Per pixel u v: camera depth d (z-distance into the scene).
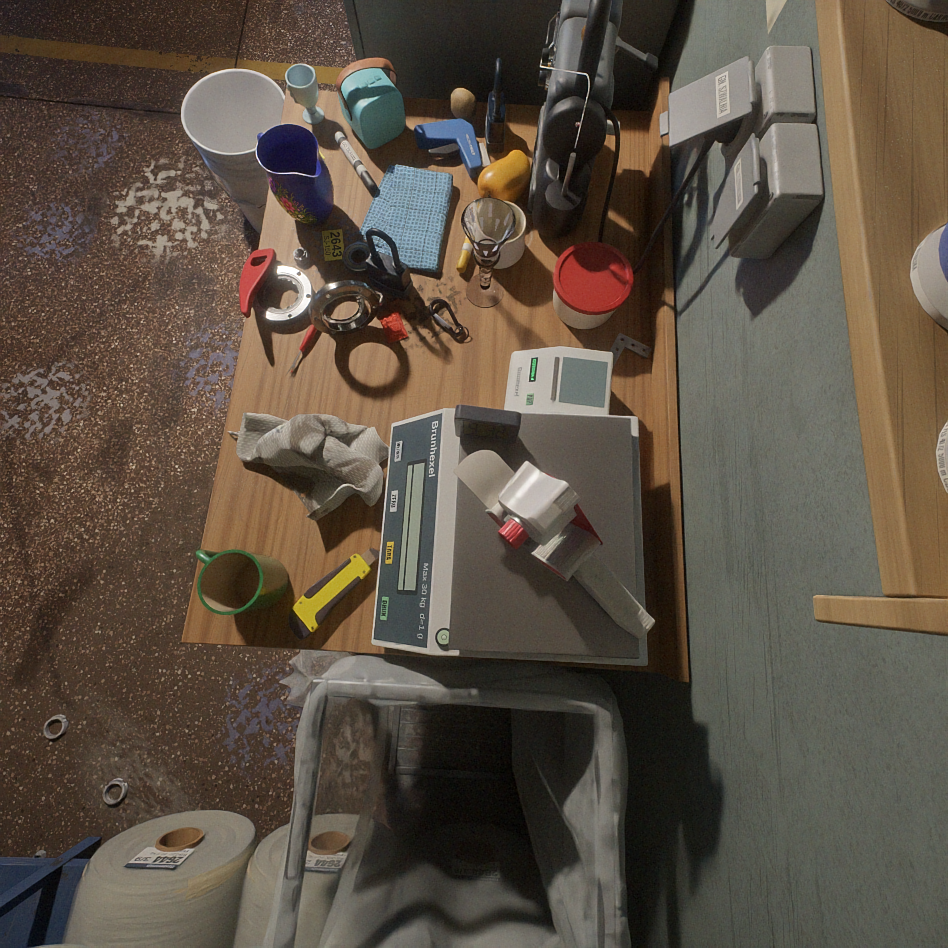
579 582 0.538
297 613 0.678
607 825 0.567
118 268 1.706
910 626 0.202
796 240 0.474
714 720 0.568
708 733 0.580
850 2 0.276
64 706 1.378
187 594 1.451
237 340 1.648
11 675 1.396
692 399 0.676
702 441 0.637
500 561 0.580
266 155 0.759
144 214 1.758
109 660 1.407
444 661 1.414
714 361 0.620
